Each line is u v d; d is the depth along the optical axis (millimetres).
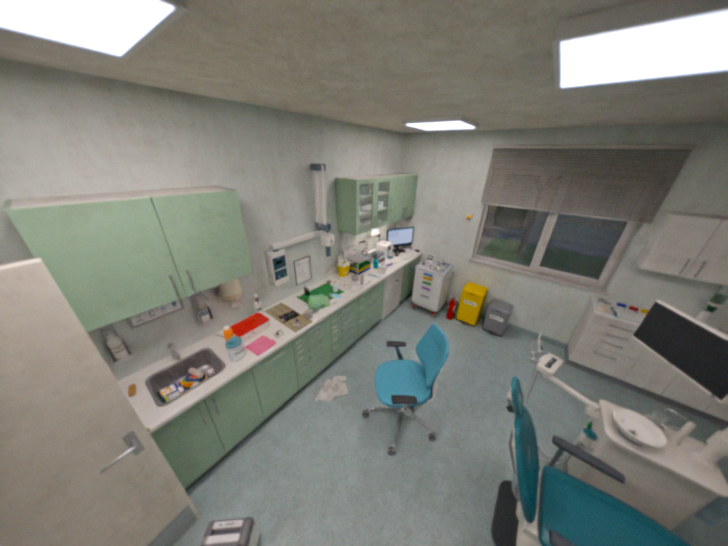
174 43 849
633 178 2415
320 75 1144
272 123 2055
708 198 2201
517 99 1480
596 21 603
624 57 750
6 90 1071
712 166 2132
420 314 3976
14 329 815
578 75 917
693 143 2152
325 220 2655
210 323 2112
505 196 3136
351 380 2771
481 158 3192
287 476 1929
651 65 804
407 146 3746
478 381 2806
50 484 992
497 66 969
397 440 2197
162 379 1793
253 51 896
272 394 2205
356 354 3136
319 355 2627
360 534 1645
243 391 1925
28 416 893
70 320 920
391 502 1802
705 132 2097
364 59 939
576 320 3145
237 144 1883
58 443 980
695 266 2197
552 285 3179
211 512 1725
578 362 2942
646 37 629
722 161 2093
